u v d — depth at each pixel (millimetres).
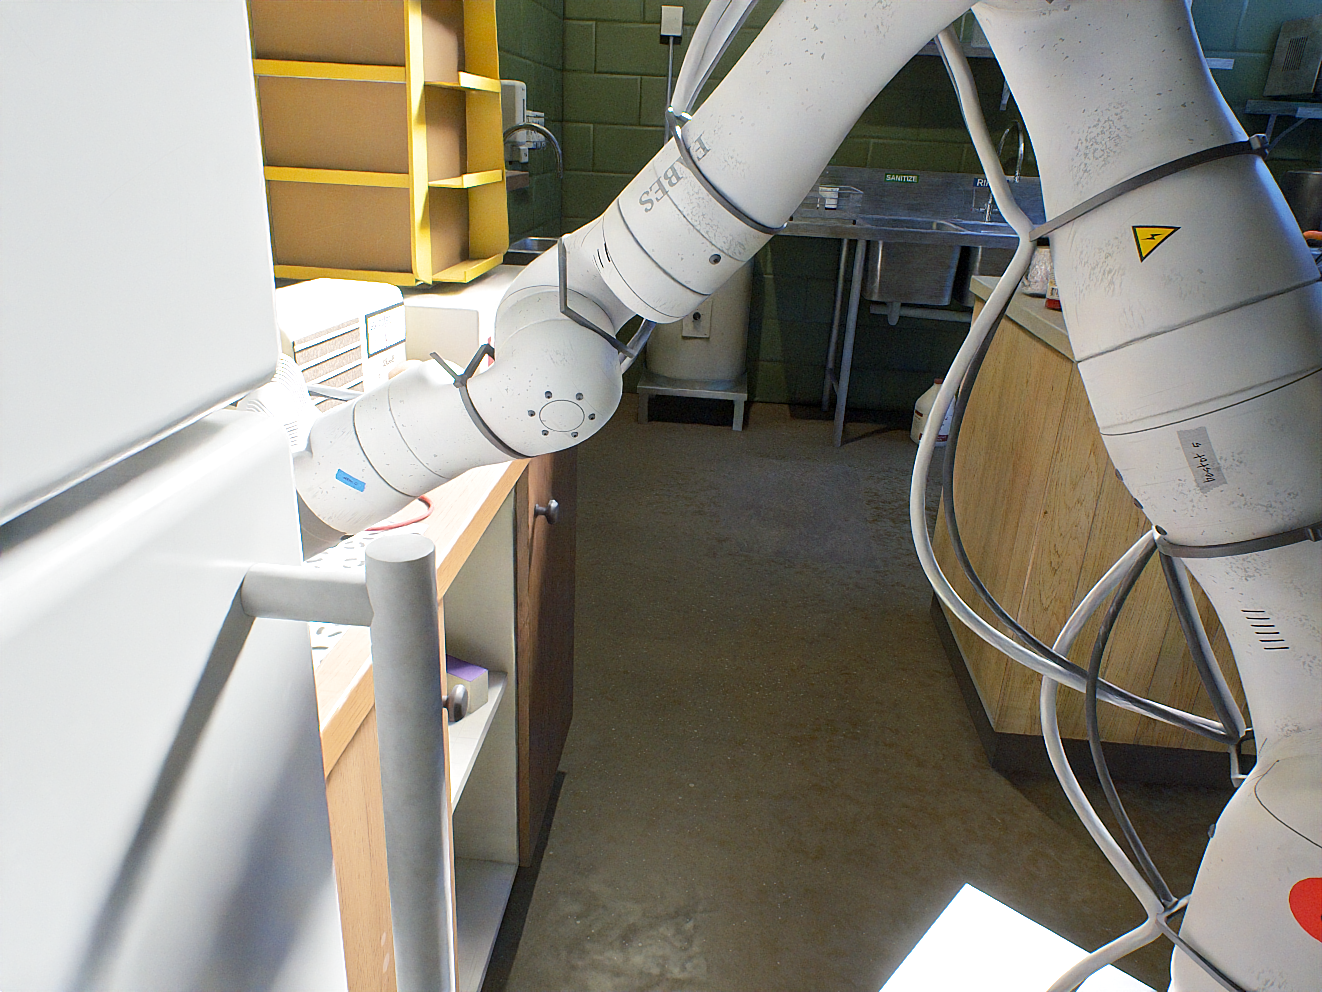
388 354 1091
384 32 1143
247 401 521
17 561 208
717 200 432
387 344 1082
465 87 1204
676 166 440
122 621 235
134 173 226
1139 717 1869
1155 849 1739
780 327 4355
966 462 2276
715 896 1578
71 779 220
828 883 1619
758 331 4374
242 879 310
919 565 2856
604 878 1603
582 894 1567
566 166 4168
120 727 238
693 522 3080
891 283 3662
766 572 2756
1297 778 356
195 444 282
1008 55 425
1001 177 397
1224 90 3846
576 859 1641
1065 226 395
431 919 338
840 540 3003
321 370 945
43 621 207
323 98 1177
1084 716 1879
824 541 2989
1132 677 1838
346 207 1225
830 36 387
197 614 270
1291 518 357
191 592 266
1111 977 655
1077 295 384
